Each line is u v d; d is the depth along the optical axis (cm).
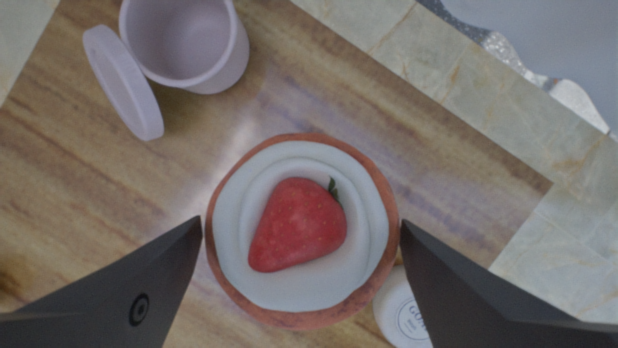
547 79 105.2
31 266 32.8
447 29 29.5
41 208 32.2
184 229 11.0
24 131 31.5
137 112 24.1
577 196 30.5
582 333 5.3
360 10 29.6
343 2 29.5
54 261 32.6
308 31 29.8
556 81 105.0
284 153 11.2
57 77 30.9
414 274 11.0
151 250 9.5
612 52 22.2
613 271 31.1
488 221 30.9
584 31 22.4
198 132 31.0
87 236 32.3
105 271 8.4
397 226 11.8
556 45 25.1
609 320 31.6
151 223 32.0
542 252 31.1
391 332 28.0
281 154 11.2
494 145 30.2
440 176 30.7
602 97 28.4
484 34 104.4
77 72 30.8
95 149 31.4
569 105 105.7
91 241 32.3
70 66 30.7
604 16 20.6
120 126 31.1
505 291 7.9
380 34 29.7
